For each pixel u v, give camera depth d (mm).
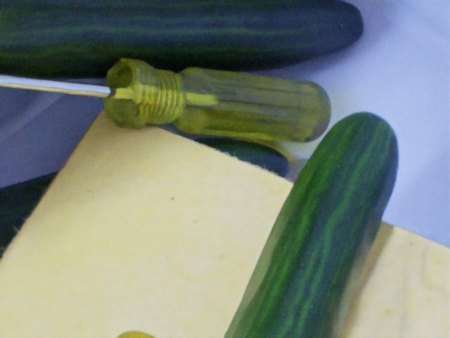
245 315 457
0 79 492
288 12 576
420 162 586
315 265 461
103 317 481
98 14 519
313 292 455
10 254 492
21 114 590
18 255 493
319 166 496
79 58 520
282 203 523
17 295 482
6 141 584
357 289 502
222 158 533
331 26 590
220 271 499
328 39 591
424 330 495
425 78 608
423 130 594
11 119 587
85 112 593
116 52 526
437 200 576
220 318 487
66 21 511
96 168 522
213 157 533
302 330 445
